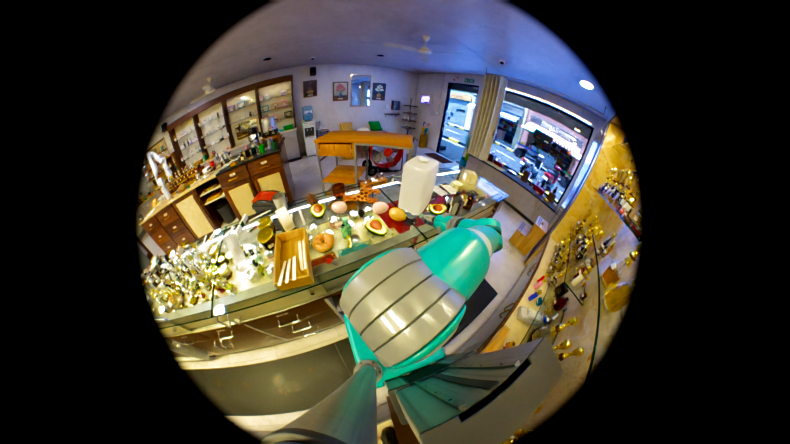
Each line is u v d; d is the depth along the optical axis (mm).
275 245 511
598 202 591
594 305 241
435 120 4018
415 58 2149
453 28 751
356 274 111
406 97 4088
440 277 111
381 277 102
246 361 617
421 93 3939
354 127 4079
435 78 3232
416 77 3670
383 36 1221
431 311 85
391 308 89
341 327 1067
